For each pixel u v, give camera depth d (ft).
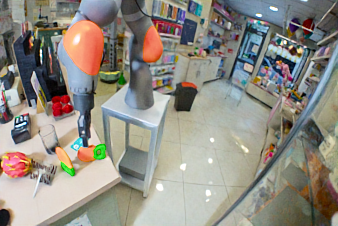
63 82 2.516
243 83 11.911
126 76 11.701
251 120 10.454
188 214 4.093
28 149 1.458
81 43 1.082
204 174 5.495
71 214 1.364
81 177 1.444
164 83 9.364
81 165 1.562
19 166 1.094
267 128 9.767
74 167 1.511
